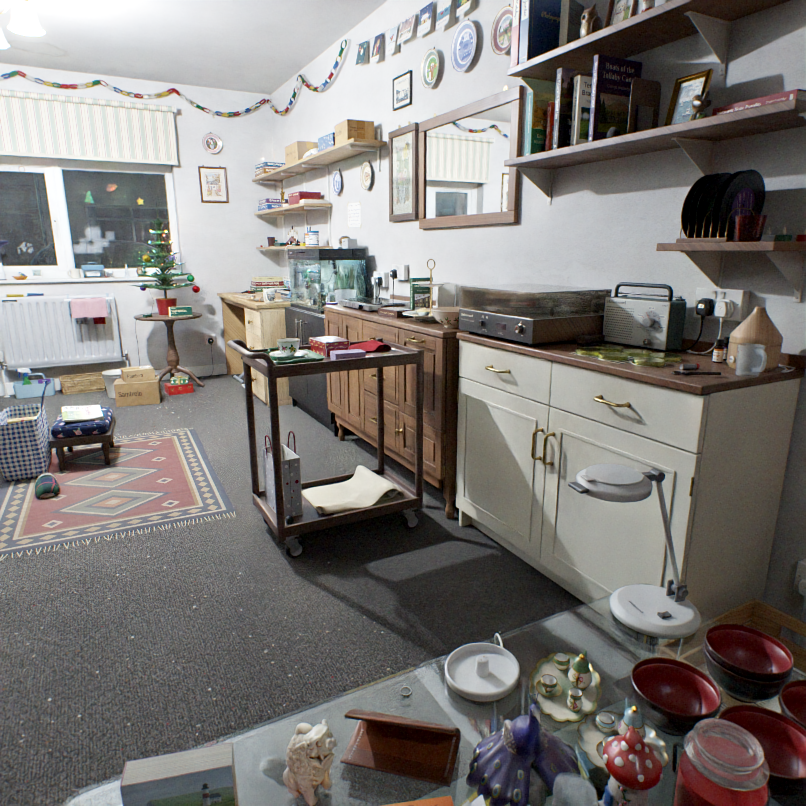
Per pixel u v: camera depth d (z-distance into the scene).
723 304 1.656
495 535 2.312
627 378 1.560
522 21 2.000
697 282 1.783
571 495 1.803
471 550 2.244
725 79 1.634
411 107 3.101
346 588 1.996
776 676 0.894
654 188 1.874
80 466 3.117
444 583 2.023
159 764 0.627
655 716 0.862
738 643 1.010
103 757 1.334
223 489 2.818
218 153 5.024
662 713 0.849
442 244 2.998
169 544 2.298
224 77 4.592
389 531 2.398
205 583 2.029
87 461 3.191
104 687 1.548
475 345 2.156
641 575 1.598
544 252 2.351
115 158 4.622
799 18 1.456
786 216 1.538
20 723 1.431
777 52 1.509
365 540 2.324
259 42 3.820
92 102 4.442
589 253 2.145
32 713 1.462
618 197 2.001
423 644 1.711
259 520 2.499
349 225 3.976
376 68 3.384
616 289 1.923
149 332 5.082
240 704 1.488
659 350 1.799
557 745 0.812
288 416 4.056
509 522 2.103
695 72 1.708
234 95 4.983
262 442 3.511
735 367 1.544
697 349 1.796
